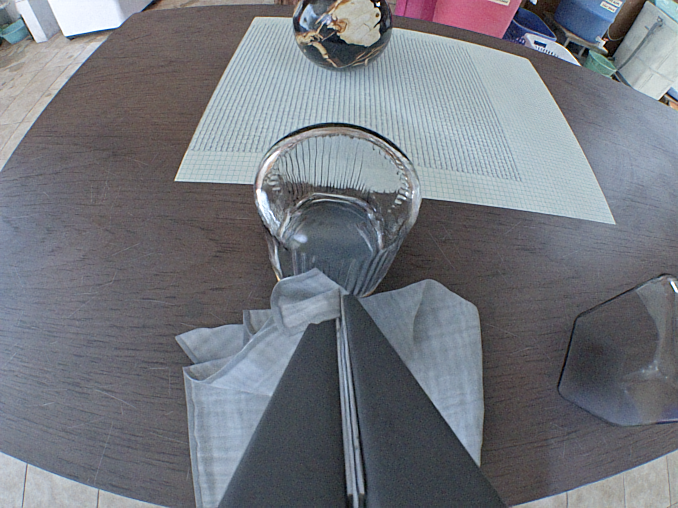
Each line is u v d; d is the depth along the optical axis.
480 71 0.354
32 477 0.597
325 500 0.052
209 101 0.274
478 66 0.360
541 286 0.217
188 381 0.159
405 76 0.322
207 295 0.189
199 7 0.384
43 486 0.594
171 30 0.345
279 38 0.341
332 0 0.227
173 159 0.237
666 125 0.407
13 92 1.402
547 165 0.283
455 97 0.315
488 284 0.213
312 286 0.138
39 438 0.129
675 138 0.391
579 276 0.225
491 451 0.160
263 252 0.207
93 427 0.141
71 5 1.464
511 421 0.170
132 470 0.134
